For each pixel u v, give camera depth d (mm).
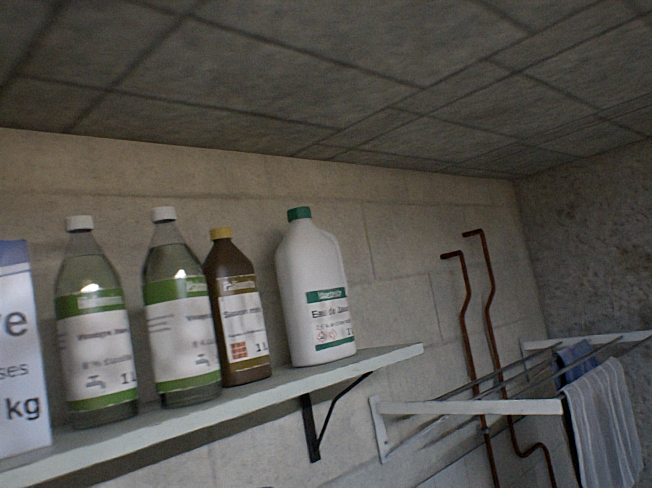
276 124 982
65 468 534
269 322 1066
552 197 1933
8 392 576
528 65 925
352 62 788
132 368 711
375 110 1005
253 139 1039
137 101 784
